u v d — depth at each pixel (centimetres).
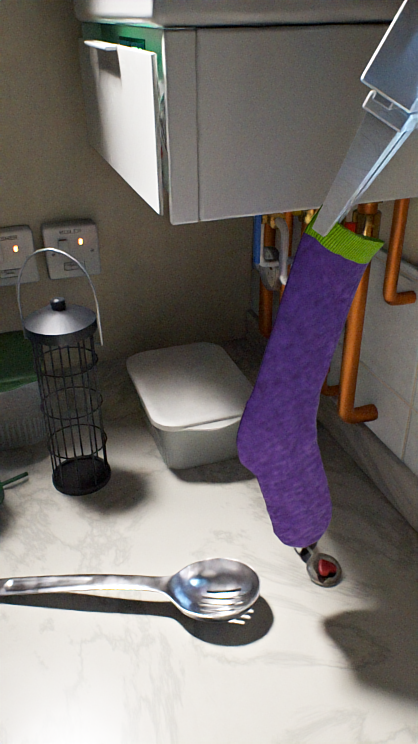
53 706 58.4
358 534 76.8
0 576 71.9
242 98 52.3
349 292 51.8
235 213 56.8
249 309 120.1
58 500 82.9
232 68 51.0
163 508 81.2
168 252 110.2
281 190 57.2
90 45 66.6
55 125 95.0
